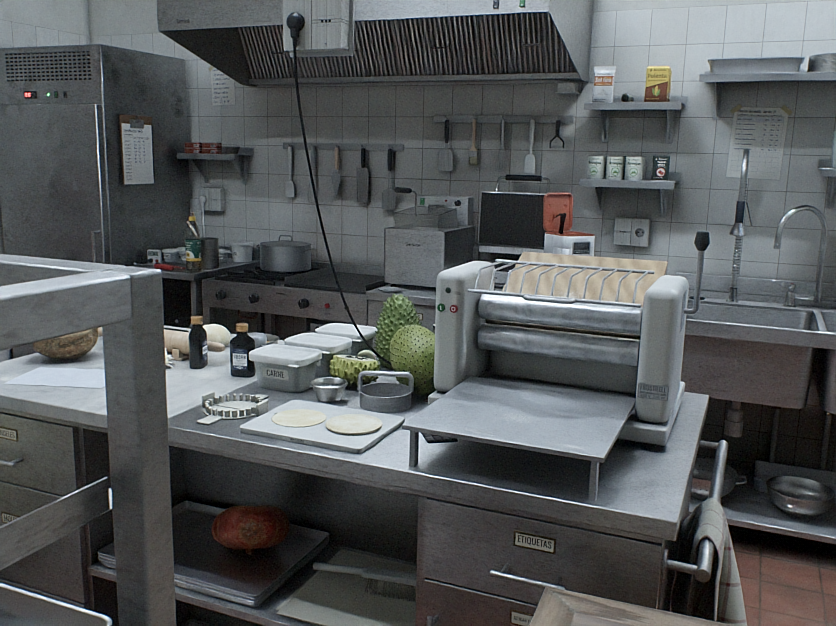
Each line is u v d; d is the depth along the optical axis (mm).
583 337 1745
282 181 4261
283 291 3687
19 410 1873
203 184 4466
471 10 2946
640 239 3538
